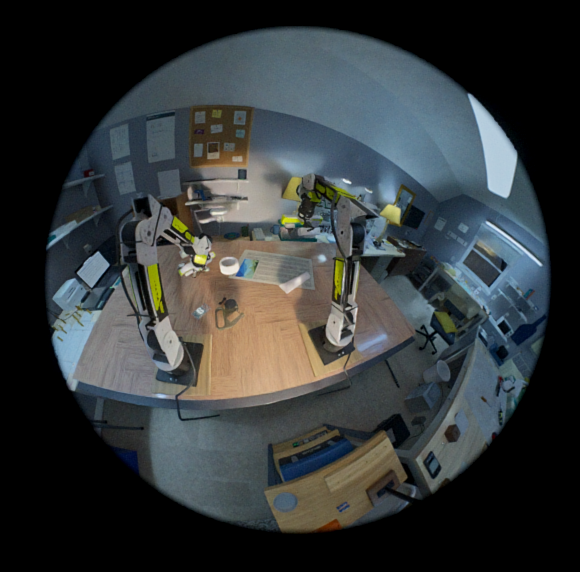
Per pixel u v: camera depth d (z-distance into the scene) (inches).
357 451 11.28
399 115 26.16
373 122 32.56
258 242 38.88
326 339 17.05
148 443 13.04
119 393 6.58
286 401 36.96
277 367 15.95
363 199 63.56
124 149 16.40
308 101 26.48
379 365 50.48
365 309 26.42
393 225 87.57
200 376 12.36
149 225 7.08
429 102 13.83
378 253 67.50
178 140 25.36
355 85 18.91
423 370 48.40
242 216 54.26
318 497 5.94
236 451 21.87
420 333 62.22
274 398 13.10
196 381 11.59
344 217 12.02
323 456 15.26
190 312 18.73
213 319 18.98
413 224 90.18
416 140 35.38
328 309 24.87
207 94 17.33
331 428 26.68
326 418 33.87
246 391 12.98
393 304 29.10
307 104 27.68
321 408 36.41
